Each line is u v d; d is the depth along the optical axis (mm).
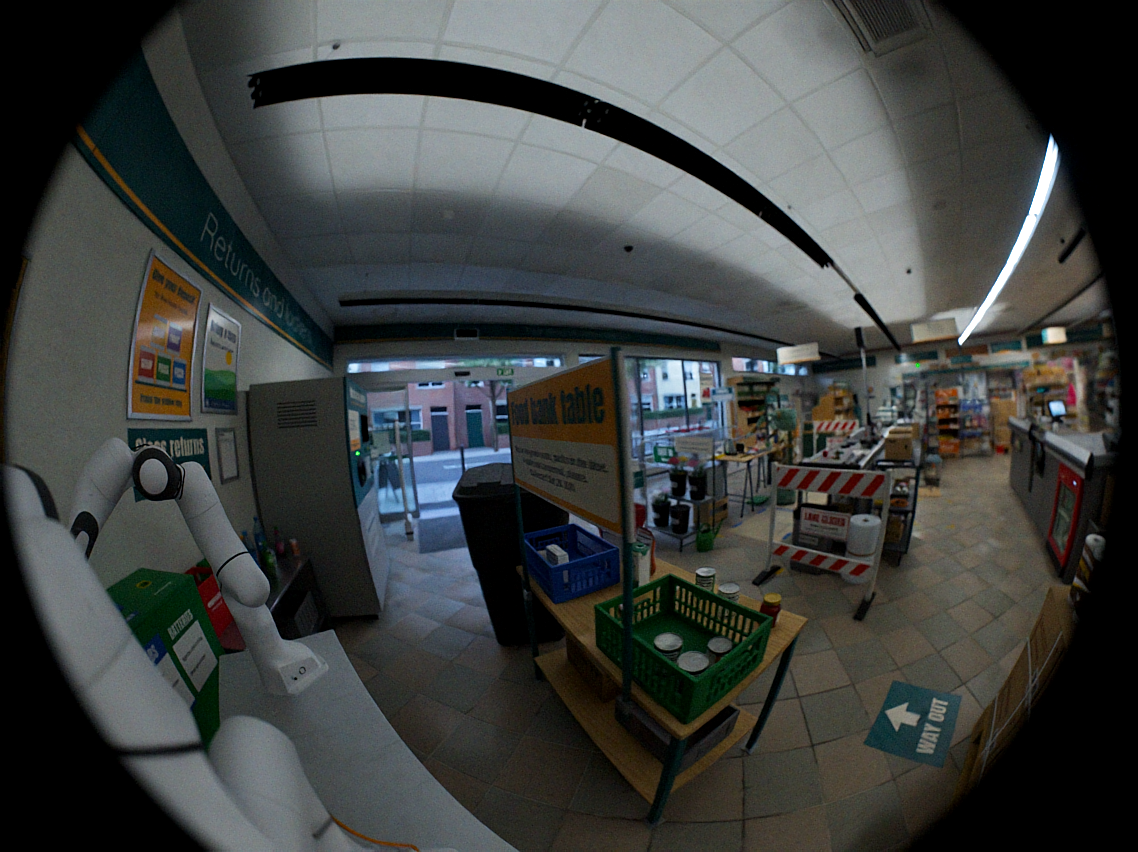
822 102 786
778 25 427
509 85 854
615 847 343
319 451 1792
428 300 3161
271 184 1163
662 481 6126
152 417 590
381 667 1356
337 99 808
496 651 1655
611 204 2234
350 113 937
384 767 287
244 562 418
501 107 1184
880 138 801
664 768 451
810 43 442
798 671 1006
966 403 3289
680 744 434
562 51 834
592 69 951
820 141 1106
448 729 970
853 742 409
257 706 296
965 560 899
